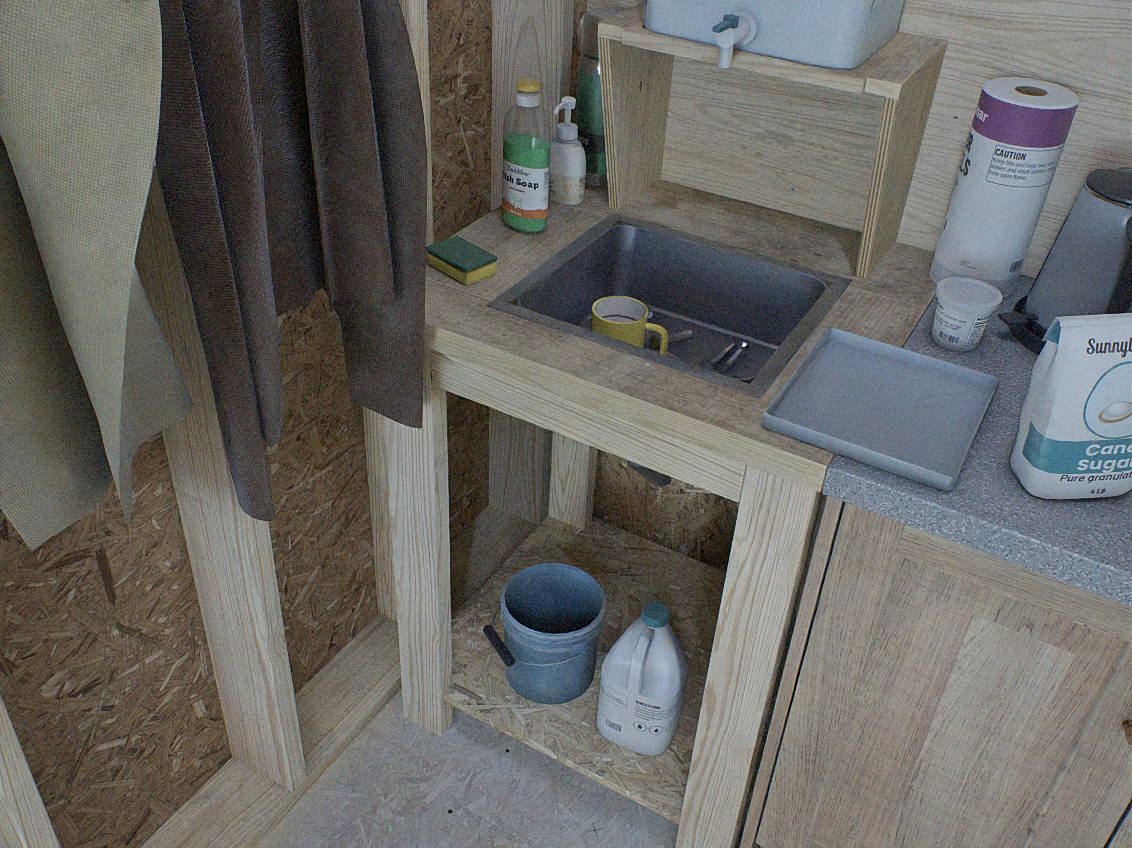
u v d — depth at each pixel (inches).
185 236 42.06
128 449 44.76
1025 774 51.10
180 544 60.84
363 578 80.40
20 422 39.65
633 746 70.21
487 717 72.51
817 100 63.18
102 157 32.82
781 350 53.57
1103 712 46.95
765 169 67.01
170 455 57.12
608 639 78.82
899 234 64.68
